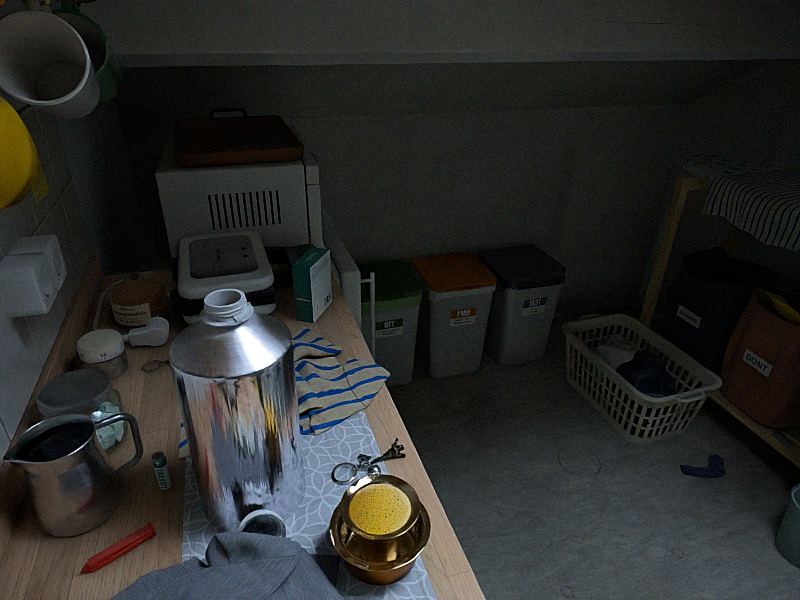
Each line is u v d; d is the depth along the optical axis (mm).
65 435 611
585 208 2530
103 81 638
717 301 2002
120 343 824
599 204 2544
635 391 1873
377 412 773
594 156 2413
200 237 1093
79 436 616
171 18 1091
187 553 571
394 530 523
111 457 688
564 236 2568
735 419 2131
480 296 2162
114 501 612
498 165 2289
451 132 2158
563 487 1815
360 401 789
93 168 1252
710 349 2073
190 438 545
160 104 1683
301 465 616
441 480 1831
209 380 491
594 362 2083
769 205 1675
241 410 511
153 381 825
